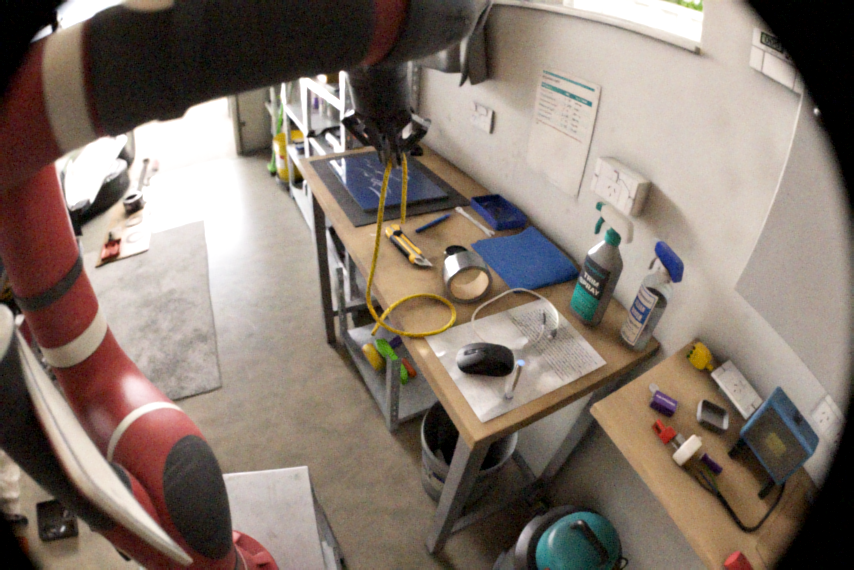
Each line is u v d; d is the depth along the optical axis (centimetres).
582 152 86.8
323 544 106.4
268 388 175.7
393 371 138.0
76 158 206.9
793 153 30.5
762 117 42.1
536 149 101.3
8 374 15.8
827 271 29.6
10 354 16.2
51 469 19.6
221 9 16.7
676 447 49.5
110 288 220.6
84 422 37.8
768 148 43.3
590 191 88.8
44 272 29.7
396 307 84.4
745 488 42.9
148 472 34.0
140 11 14.2
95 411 37.3
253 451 151.4
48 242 29.4
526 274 92.8
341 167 133.4
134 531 18.8
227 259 246.5
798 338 35.8
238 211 292.8
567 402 70.1
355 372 185.7
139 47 14.9
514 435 125.9
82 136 16.5
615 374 74.1
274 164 342.5
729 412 54.7
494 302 86.8
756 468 45.2
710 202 59.2
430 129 150.4
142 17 14.3
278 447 154.0
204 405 165.4
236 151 381.1
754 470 45.0
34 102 12.3
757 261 41.2
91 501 15.4
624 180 72.7
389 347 182.5
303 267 242.2
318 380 181.1
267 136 386.5
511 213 115.9
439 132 145.1
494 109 112.1
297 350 193.6
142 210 296.2
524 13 85.2
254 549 59.5
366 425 165.0
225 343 194.0
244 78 21.0
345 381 181.6
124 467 33.9
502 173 118.7
